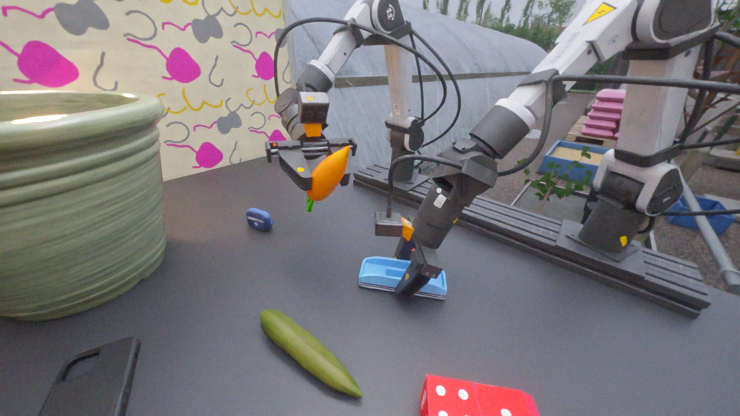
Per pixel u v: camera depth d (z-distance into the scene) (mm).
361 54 2838
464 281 468
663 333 386
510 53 7137
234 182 817
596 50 287
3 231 277
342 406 294
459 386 269
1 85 535
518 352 355
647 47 318
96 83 633
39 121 256
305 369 319
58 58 577
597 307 425
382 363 337
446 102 3729
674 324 400
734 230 2176
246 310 403
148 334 365
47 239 307
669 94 329
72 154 290
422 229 386
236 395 301
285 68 982
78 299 376
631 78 249
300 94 364
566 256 496
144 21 658
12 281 314
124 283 416
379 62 2994
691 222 2170
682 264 467
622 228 446
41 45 555
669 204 408
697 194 2790
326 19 444
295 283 454
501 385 318
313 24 2556
